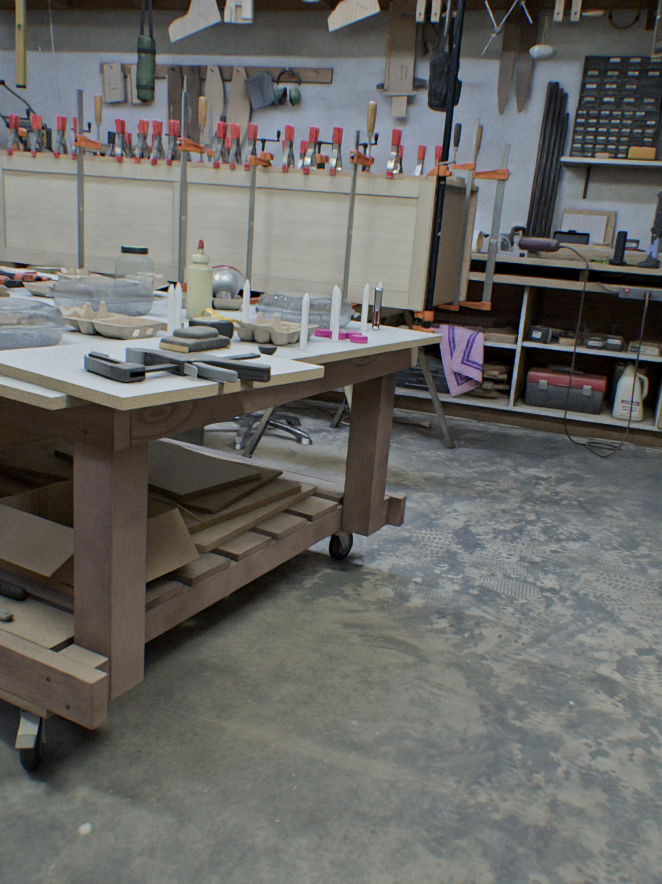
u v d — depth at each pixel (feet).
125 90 17.781
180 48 17.168
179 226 10.691
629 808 5.127
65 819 4.677
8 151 11.905
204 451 8.995
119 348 4.886
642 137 14.280
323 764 5.302
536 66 15.027
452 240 11.025
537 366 16.036
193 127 17.296
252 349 5.609
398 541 9.076
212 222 10.912
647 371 14.648
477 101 15.487
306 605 7.427
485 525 9.772
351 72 16.130
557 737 5.781
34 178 11.884
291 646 6.707
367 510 7.668
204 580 6.043
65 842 4.513
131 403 3.734
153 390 3.866
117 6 17.285
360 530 7.747
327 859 4.531
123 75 17.554
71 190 11.679
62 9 17.817
